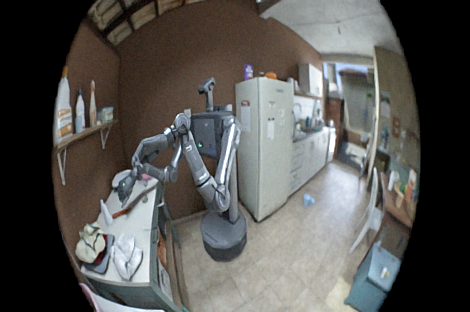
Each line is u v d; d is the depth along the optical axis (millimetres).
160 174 792
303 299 674
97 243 181
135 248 340
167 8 893
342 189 1901
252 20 1527
